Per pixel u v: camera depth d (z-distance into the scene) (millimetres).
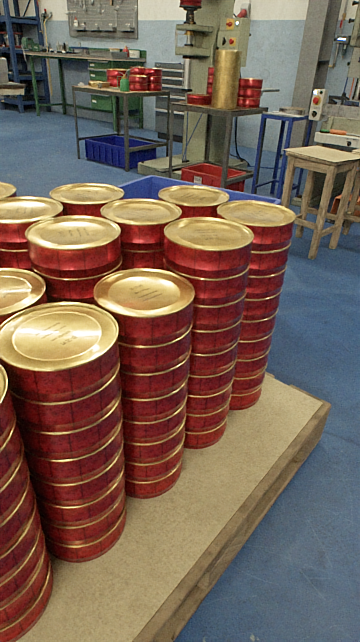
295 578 904
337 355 1601
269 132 5007
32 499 602
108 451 657
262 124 2968
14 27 7126
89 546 747
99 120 6682
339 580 905
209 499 891
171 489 907
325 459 1179
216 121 3787
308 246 2531
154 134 5770
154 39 5504
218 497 896
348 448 1216
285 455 1003
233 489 914
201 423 956
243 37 3285
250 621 831
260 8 4532
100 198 959
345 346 1654
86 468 639
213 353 851
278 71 4668
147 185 1827
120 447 701
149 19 5436
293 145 4585
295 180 3914
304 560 938
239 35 3237
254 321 964
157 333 661
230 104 2758
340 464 1166
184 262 753
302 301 1948
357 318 1840
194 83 3626
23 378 536
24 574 610
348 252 2479
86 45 6276
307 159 2161
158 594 730
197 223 845
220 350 853
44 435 588
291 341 1666
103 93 3709
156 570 764
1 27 7299
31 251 735
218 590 877
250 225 844
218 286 766
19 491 547
